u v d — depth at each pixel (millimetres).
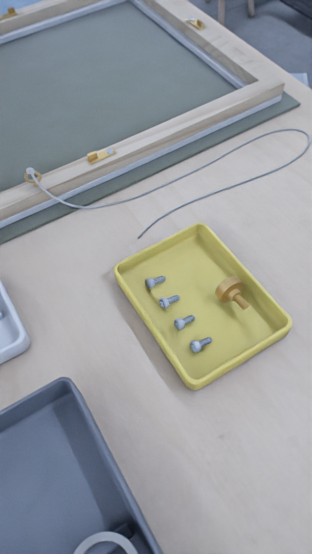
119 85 491
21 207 379
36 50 539
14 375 314
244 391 298
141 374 309
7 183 415
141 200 401
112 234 380
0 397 305
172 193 403
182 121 419
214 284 343
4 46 548
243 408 292
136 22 563
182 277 348
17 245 379
